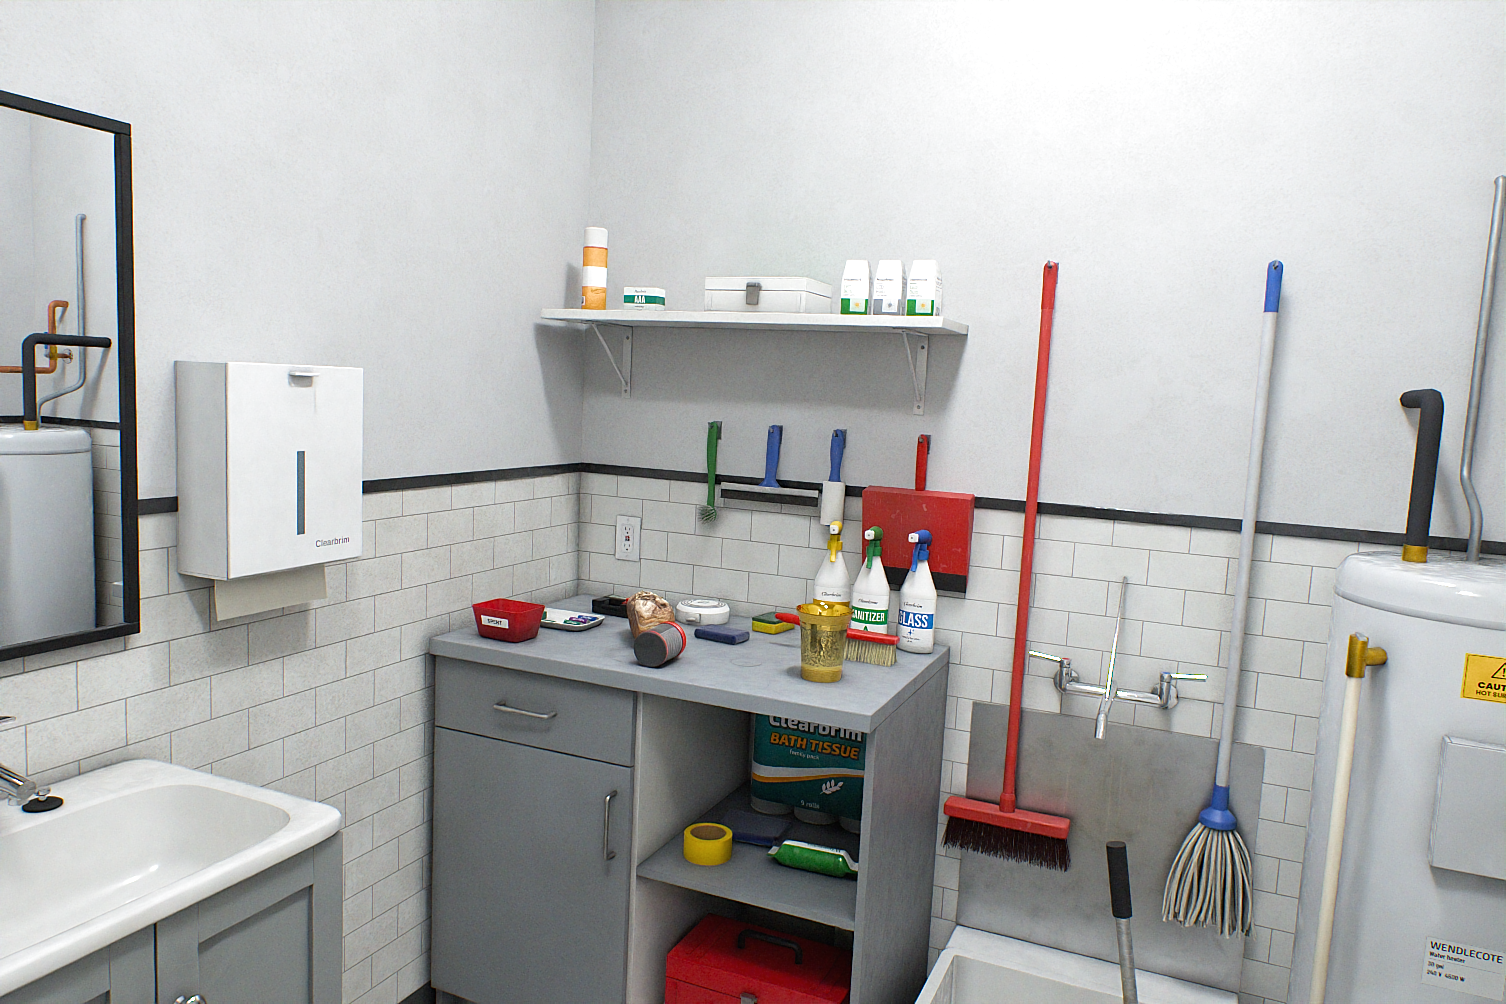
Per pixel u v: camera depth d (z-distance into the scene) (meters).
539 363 2.573
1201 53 2.118
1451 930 1.665
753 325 2.382
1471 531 1.858
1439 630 1.651
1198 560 2.201
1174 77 2.141
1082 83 2.211
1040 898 2.392
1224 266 2.135
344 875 2.127
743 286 2.332
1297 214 2.075
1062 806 2.355
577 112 2.622
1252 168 2.100
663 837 2.254
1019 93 2.263
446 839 2.320
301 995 1.481
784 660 2.224
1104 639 2.290
